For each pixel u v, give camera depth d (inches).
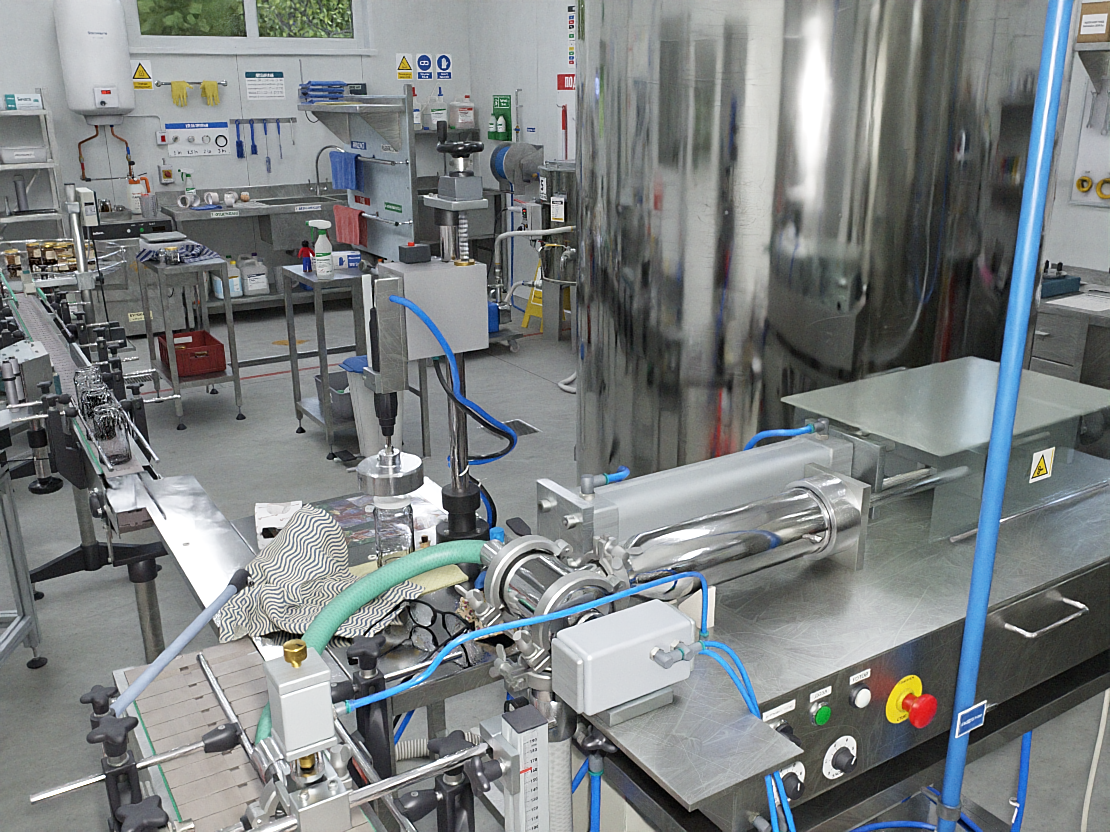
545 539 44.38
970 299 90.98
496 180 336.69
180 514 82.19
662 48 88.82
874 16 81.31
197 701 57.02
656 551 44.29
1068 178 169.33
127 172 291.08
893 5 81.02
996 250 90.80
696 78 87.37
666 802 45.76
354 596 45.05
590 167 101.41
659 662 37.32
